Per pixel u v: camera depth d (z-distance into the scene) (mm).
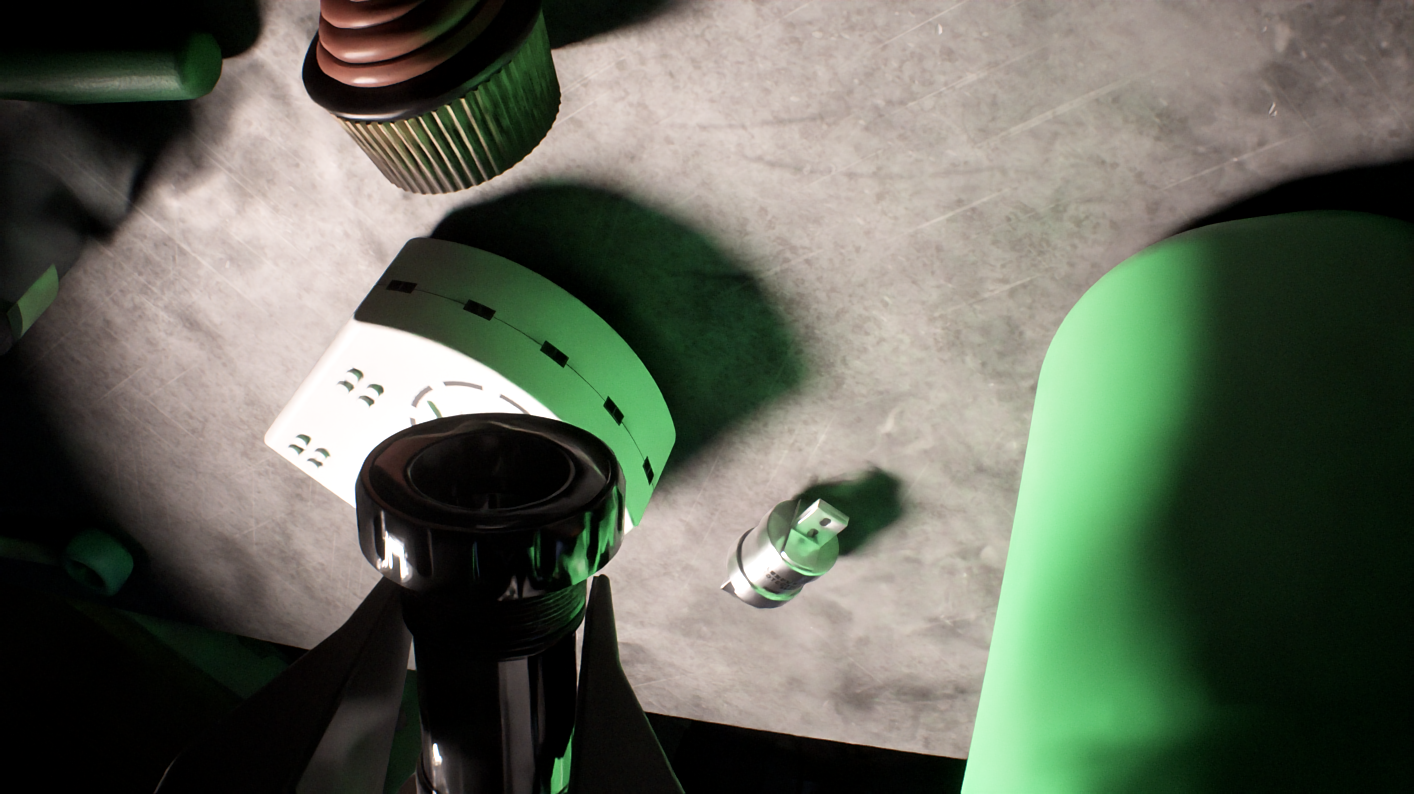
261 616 642
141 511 606
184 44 366
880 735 547
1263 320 279
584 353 397
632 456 404
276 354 485
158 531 614
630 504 402
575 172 381
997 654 277
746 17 329
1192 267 304
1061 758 227
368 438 415
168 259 465
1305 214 302
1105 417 288
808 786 2427
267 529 578
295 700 202
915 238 362
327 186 414
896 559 462
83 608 996
